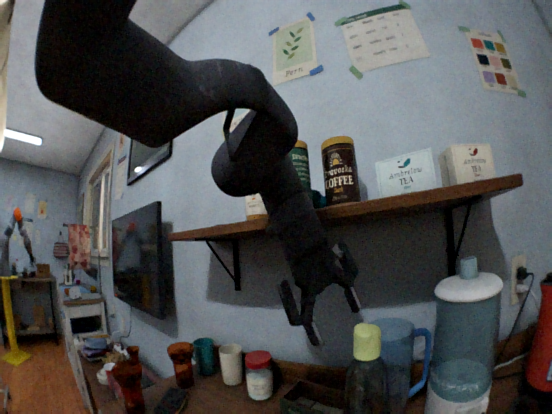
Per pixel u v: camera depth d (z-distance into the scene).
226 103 0.184
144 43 0.126
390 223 0.505
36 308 1.550
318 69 0.630
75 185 2.674
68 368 1.333
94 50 0.089
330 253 0.335
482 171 0.288
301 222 0.310
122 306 1.248
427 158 0.344
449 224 0.418
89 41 0.080
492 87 0.338
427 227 0.454
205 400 0.480
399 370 0.291
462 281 0.274
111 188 1.484
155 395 0.456
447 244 0.421
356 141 0.563
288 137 0.255
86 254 1.352
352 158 0.438
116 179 1.419
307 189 0.447
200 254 0.825
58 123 1.391
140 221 0.898
